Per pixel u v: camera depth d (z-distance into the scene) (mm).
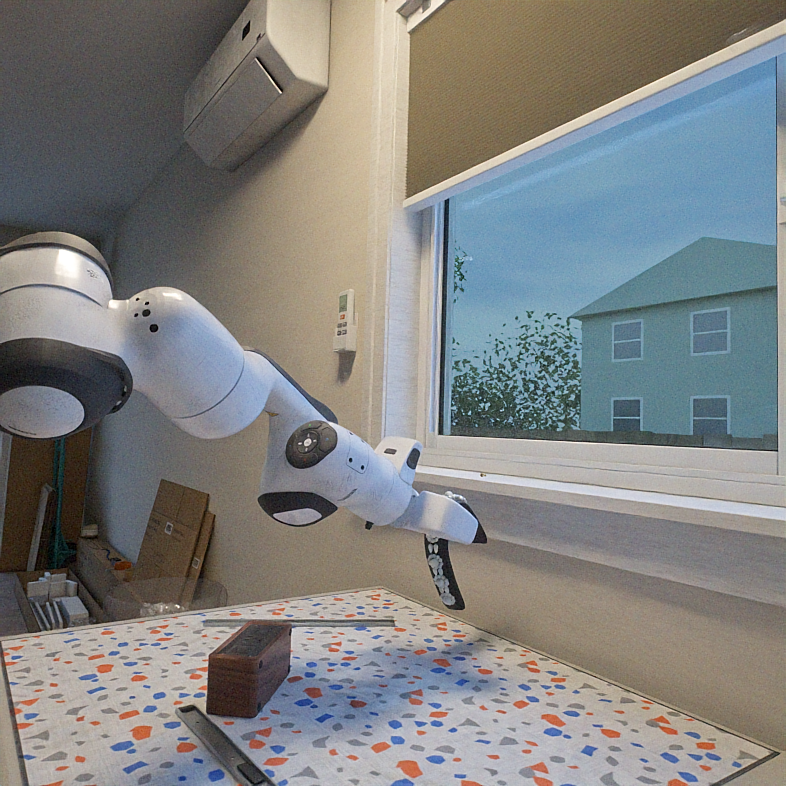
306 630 1092
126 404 3847
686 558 862
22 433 545
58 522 4144
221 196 2610
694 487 967
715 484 941
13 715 752
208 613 1171
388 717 777
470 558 1241
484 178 1341
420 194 1488
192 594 2382
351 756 683
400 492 871
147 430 3389
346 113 1766
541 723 774
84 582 3823
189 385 629
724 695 826
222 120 2146
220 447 2444
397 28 1573
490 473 1340
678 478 989
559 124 1161
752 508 840
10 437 4359
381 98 1599
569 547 1026
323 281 1821
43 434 550
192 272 2883
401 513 882
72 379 530
